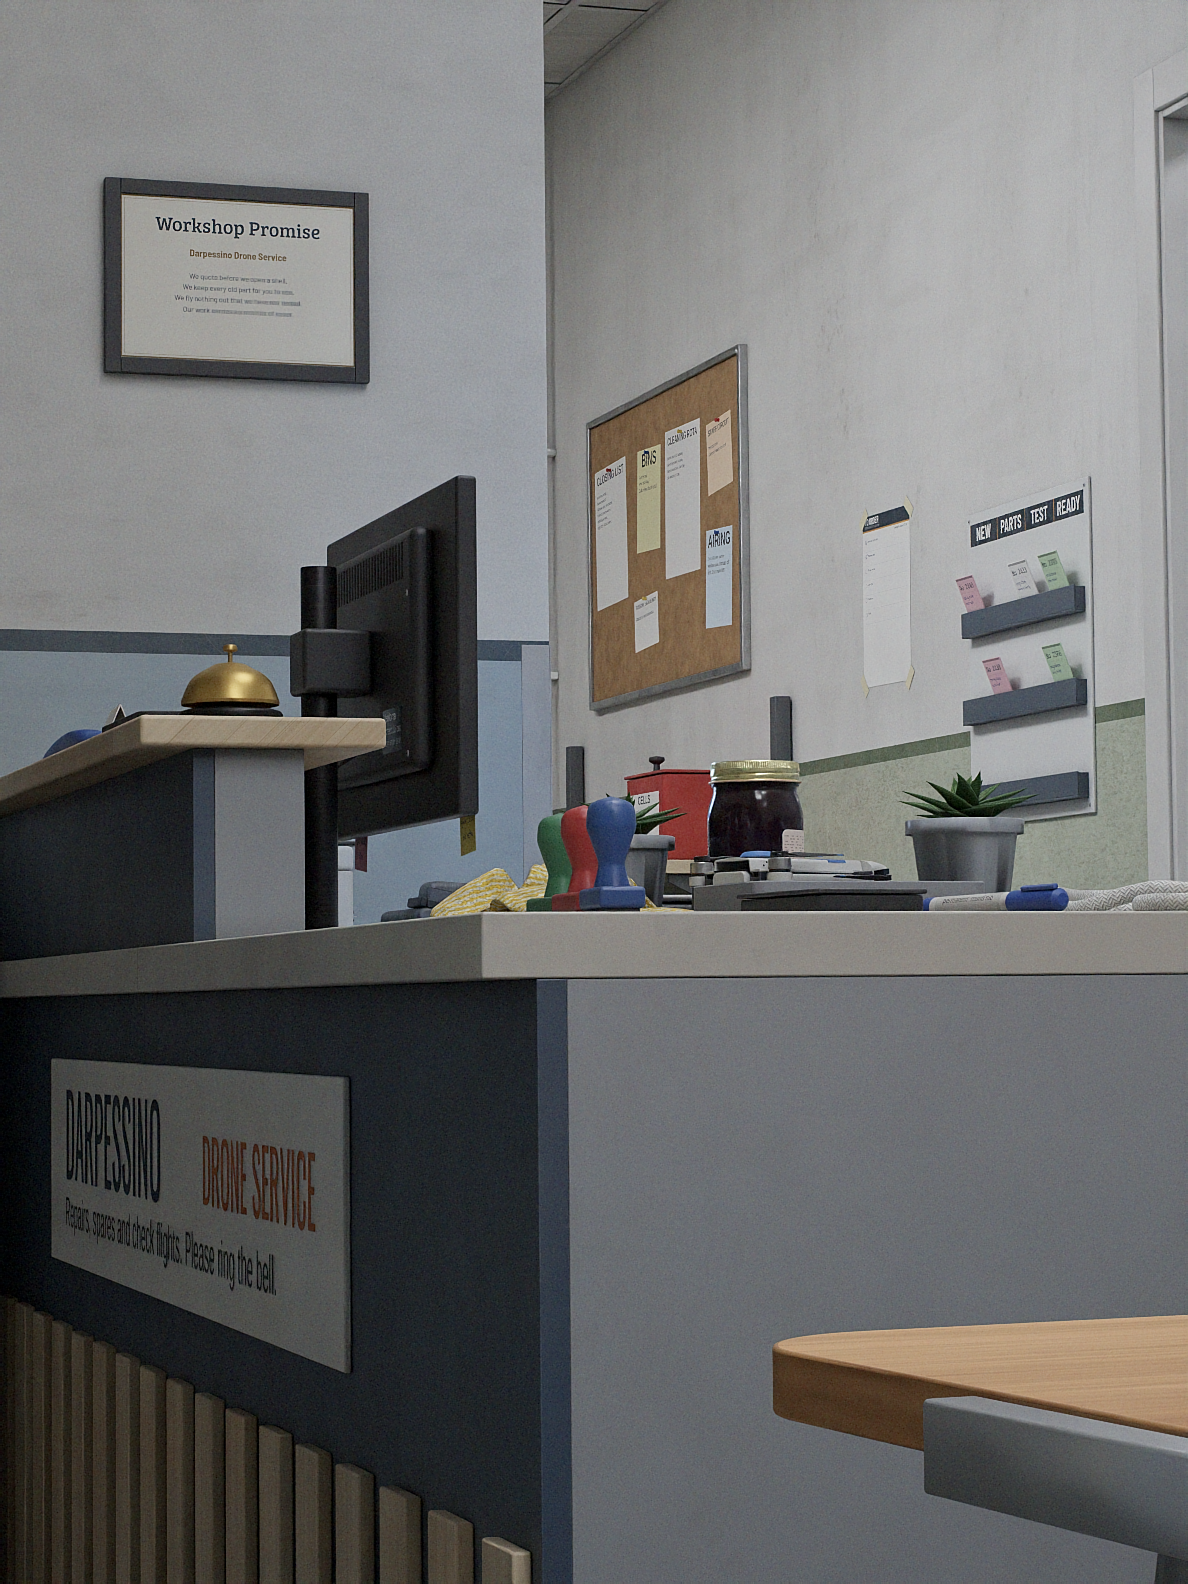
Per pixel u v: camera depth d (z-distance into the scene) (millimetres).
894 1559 2059
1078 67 5401
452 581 3147
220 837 2910
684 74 7141
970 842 2637
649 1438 2018
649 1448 2018
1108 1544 2100
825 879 2672
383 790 3374
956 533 5824
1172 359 5105
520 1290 2038
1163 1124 2128
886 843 6096
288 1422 2598
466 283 4284
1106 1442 1089
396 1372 2303
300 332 4206
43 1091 3688
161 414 4160
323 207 4224
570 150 7870
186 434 4168
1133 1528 1074
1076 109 5406
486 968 2005
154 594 4144
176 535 4157
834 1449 2052
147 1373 3060
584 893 2112
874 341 6169
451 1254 2179
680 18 7167
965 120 5805
